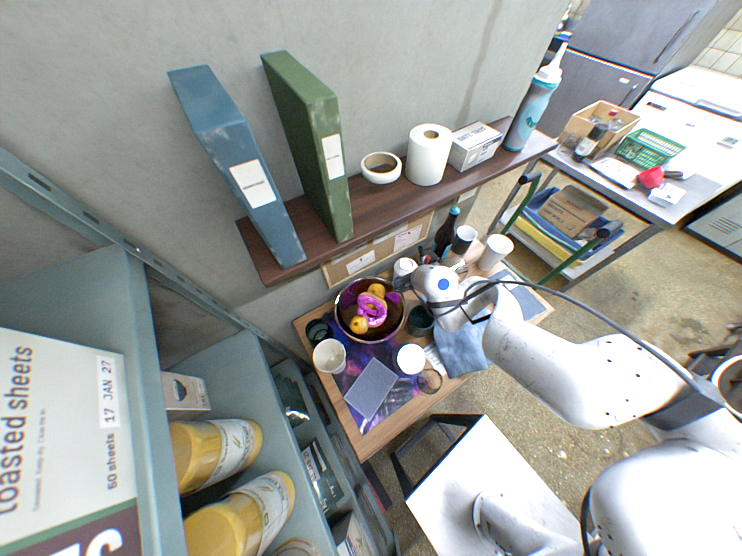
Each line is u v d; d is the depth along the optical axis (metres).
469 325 0.737
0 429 0.143
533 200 1.826
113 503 0.175
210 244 0.448
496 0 0.403
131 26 0.231
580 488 1.193
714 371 1.255
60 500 0.151
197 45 0.262
